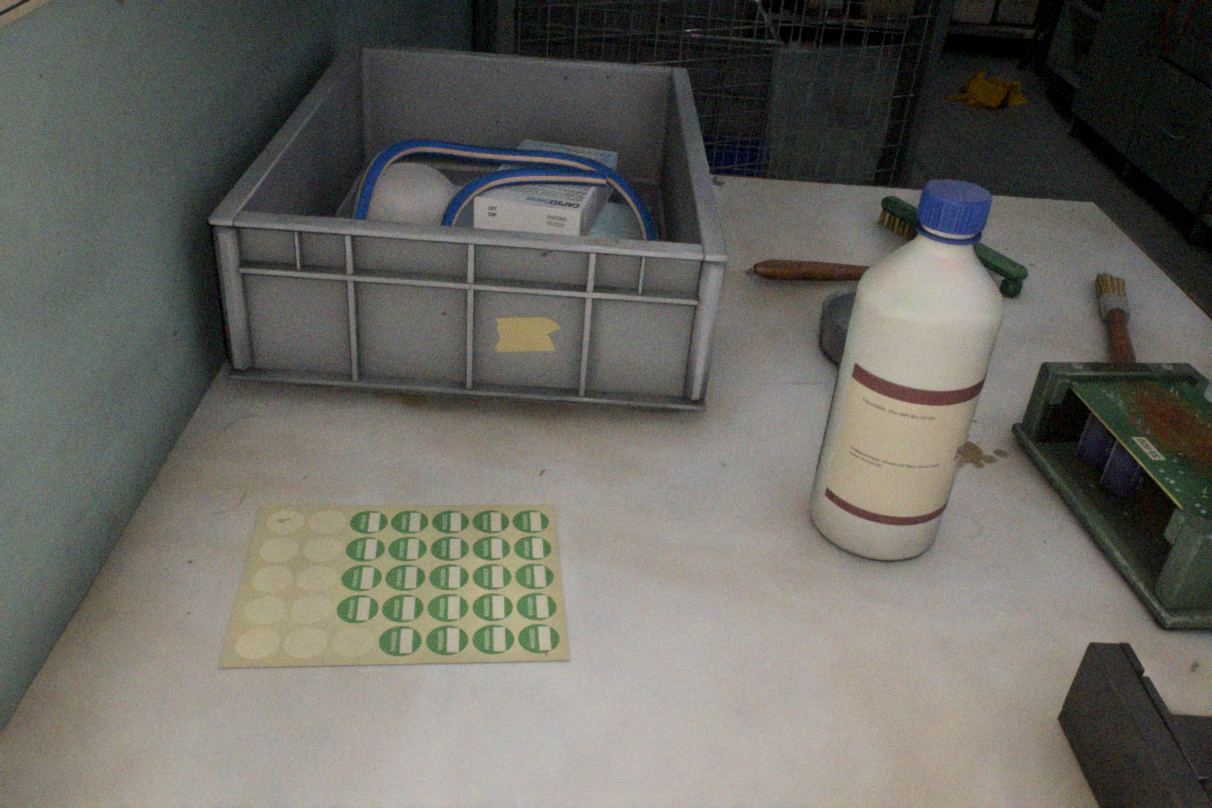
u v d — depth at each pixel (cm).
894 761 48.3
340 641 51.7
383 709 48.5
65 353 49.4
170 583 54.3
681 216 79.2
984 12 494.3
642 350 68.3
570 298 66.4
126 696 48.1
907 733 49.7
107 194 52.7
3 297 43.8
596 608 55.0
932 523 59.1
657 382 69.5
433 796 44.9
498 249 64.7
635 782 46.2
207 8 64.8
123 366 56.0
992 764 48.6
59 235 48.1
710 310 65.6
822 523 60.7
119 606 52.7
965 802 46.7
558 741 47.8
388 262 65.2
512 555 57.9
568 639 53.0
